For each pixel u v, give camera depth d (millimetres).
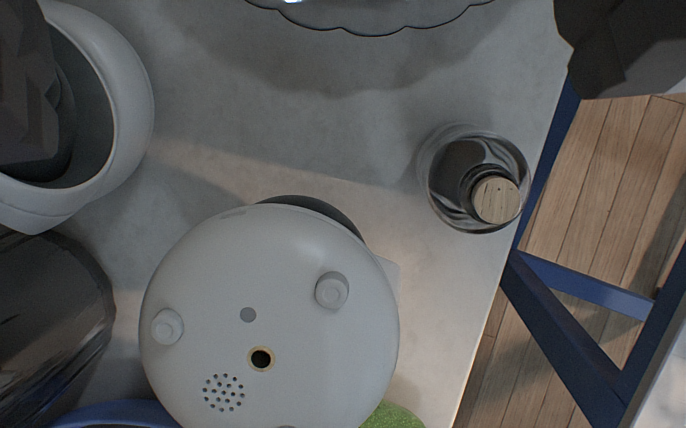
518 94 315
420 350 342
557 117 904
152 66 315
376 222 328
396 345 224
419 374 344
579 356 572
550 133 908
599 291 953
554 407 1212
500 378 1202
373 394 222
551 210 1139
